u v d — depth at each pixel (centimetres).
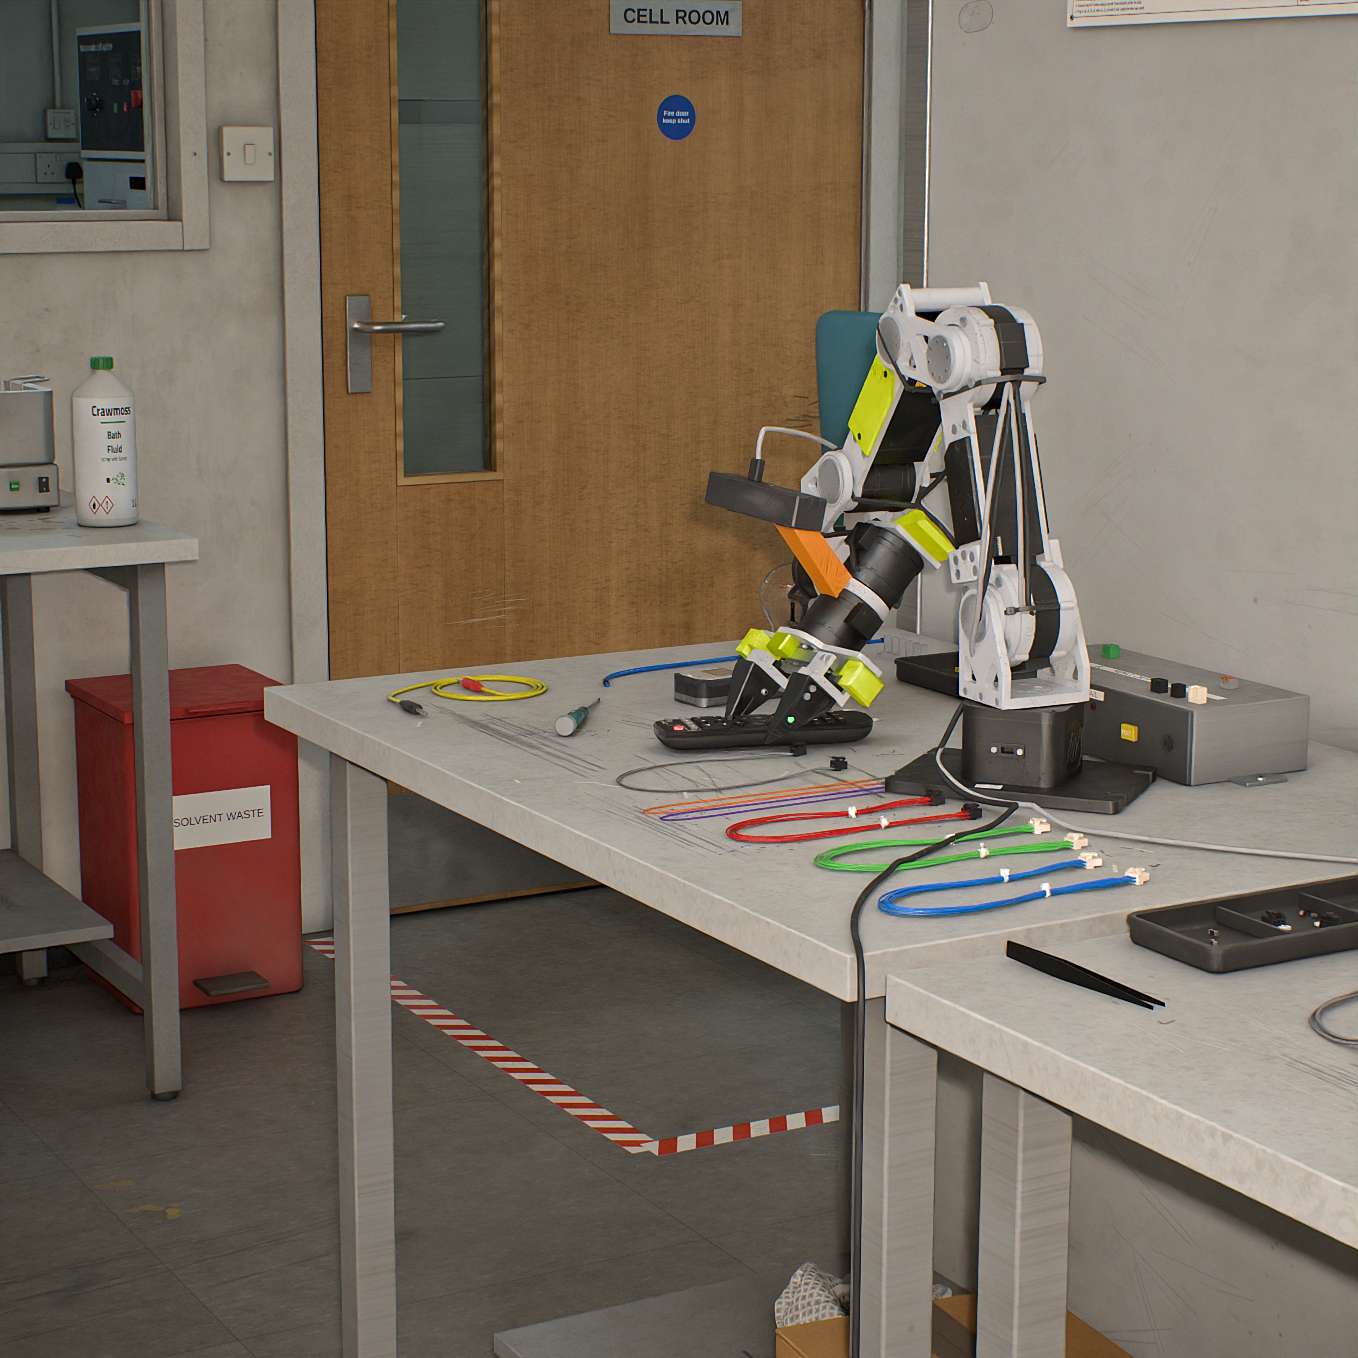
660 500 501.4
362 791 252.2
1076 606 212.1
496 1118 390.6
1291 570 234.8
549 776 218.7
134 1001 402.0
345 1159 260.0
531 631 493.0
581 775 219.1
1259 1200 140.1
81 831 450.8
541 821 206.5
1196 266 241.7
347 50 458.5
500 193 476.0
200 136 447.3
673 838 199.7
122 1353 315.4
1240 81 234.8
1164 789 215.0
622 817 205.7
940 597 279.6
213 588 462.3
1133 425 251.0
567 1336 267.7
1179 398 245.2
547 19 475.1
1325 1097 146.6
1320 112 226.9
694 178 494.0
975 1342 228.5
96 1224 352.5
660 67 487.1
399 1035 426.2
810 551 227.4
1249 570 239.4
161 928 392.3
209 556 461.0
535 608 492.6
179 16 442.4
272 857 441.0
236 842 437.6
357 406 469.8
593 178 484.3
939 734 234.3
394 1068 411.2
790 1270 283.3
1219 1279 251.5
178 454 455.5
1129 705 220.9
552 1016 435.5
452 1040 423.9
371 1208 259.7
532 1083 404.8
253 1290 332.6
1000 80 263.4
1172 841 197.6
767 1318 271.9
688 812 207.0
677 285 495.9
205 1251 344.1
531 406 485.7
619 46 482.6
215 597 462.7
